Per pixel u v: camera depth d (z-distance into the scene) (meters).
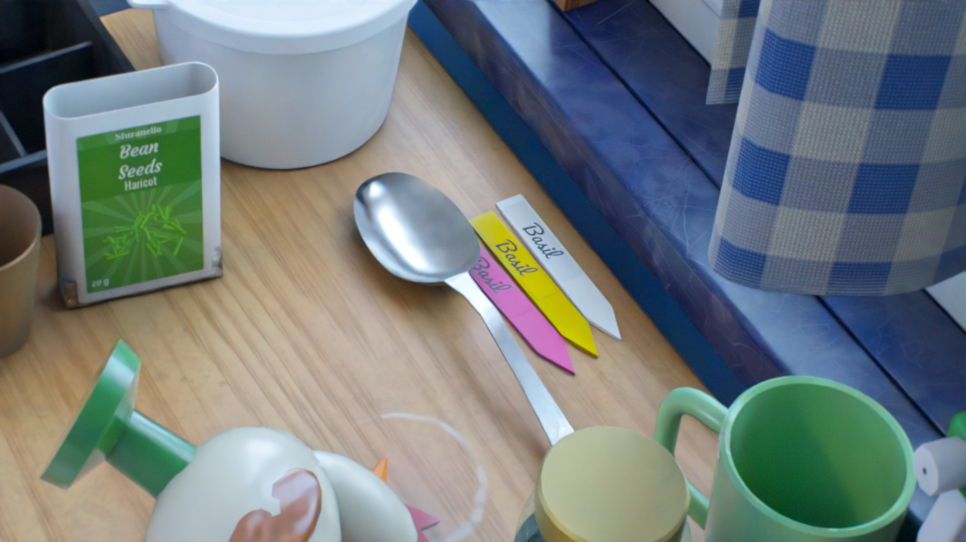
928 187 0.721
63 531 0.894
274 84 1.027
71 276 0.976
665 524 0.755
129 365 0.826
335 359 0.980
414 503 0.921
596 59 1.087
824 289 0.749
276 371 0.972
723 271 0.750
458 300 1.015
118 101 0.949
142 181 0.953
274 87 1.029
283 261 1.025
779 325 0.954
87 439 0.810
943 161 0.715
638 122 1.052
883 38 0.676
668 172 1.026
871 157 0.708
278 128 1.050
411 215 1.052
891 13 0.670
